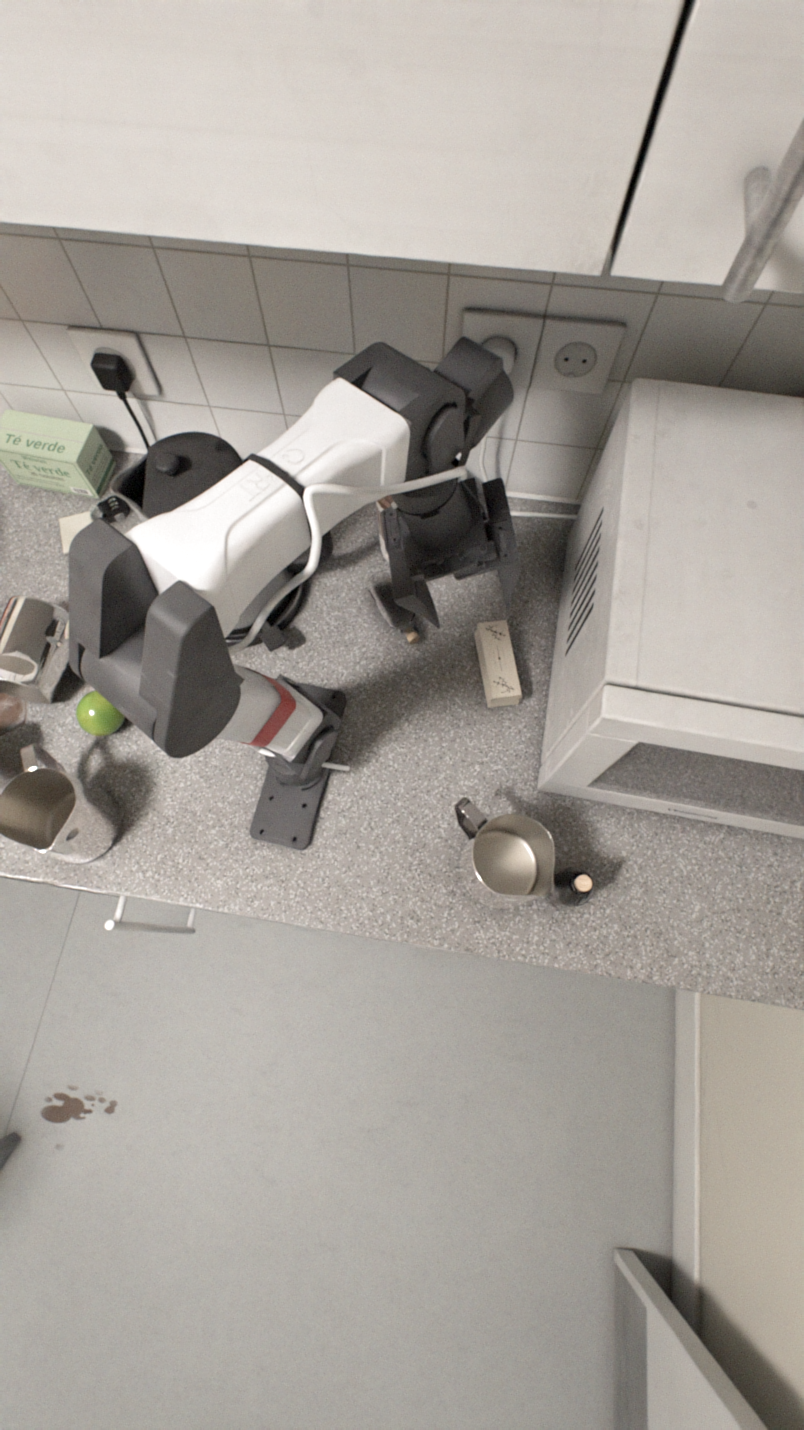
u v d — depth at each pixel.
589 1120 1.430
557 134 0.256
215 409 0.834
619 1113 1.433
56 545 0.885
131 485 0.673
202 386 0.801
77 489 0.898
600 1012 1.502
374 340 0.700
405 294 0.645
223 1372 1.299
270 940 1.572
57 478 0.883
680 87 0.237
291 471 0.376
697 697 0.507
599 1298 1.325
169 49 0.250
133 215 0.313
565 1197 1.384
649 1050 1.474
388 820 0.748
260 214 0.303
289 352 0.732
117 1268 1.360
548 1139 1.420
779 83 0.231
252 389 0.792
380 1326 1.318
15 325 0.759
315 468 0.381
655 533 0.553
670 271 0.298
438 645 0.821
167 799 0.762
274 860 0.736
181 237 0.320
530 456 0.823
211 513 0.360
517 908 0.712
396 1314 1.324
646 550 0.548
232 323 0.709
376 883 0.724
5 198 0.315
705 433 0.588
